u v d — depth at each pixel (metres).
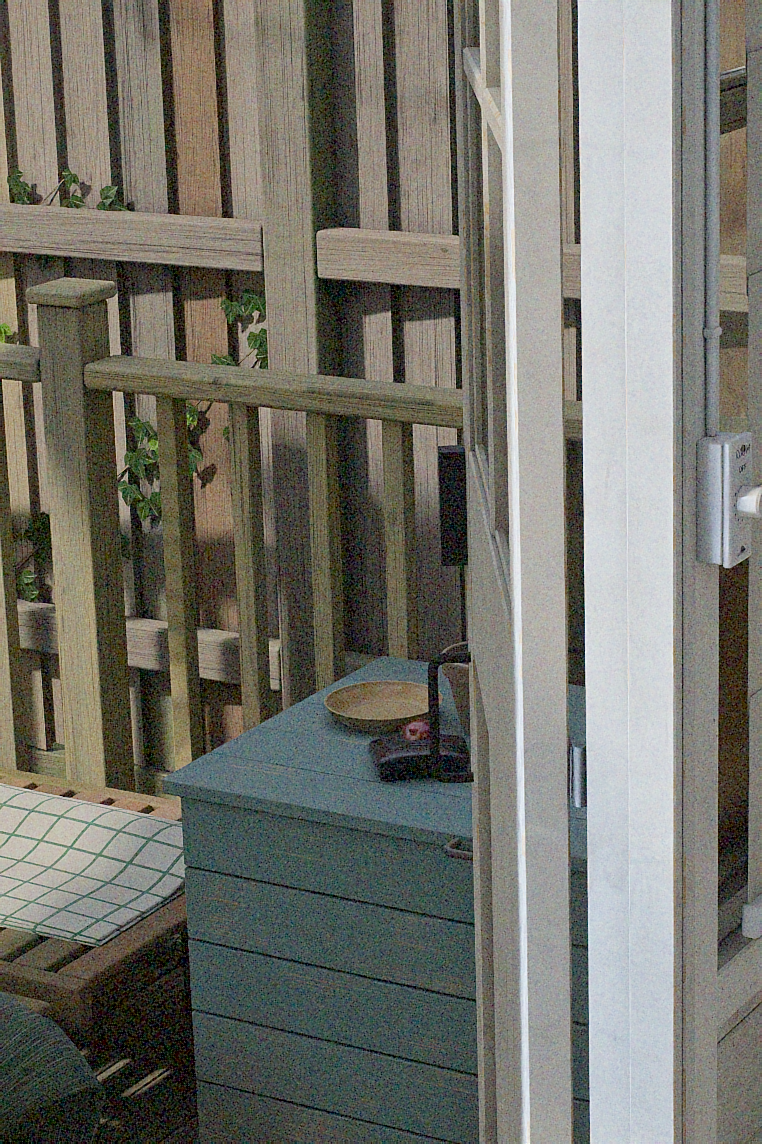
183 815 3.468
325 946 3.410
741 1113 2.281
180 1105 3.841
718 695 2.025
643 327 1.895
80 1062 3.421
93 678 4.169
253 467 3.968
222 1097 3.554
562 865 2.051
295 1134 3.510
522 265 1.929
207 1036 3.540
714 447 1.932
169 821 3.920
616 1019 2.063
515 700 2.065
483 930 2.770
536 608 1.997
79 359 4.034
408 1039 3.384
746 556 1.968
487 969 2.782
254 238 4.209
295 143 4.129
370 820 3.306
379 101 4.098
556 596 1.995
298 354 4.221
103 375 4.014
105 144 4.357
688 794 1.990
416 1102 3.402
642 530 1.935
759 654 2.035
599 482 1.956
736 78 2.010
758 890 2.084
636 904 2.015
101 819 3.908
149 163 4.331
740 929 2.160
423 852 3.302
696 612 1.974
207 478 4.434
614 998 2.059
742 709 2.234
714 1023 2.092
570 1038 2.090
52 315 4.036
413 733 3.431
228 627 4.482
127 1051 4.003
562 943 2.068
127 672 4.222
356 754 3.506
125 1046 4.021
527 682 2.012
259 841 3.419
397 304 4.187
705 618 1.989
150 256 4.312
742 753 2.244
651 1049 2.040
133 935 3.639
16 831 3.922
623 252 1.902
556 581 1.992
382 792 3.380
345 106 4.144
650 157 1.861
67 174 4.397
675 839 1.986
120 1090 3.888
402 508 3.850
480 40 2.253
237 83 4.222
